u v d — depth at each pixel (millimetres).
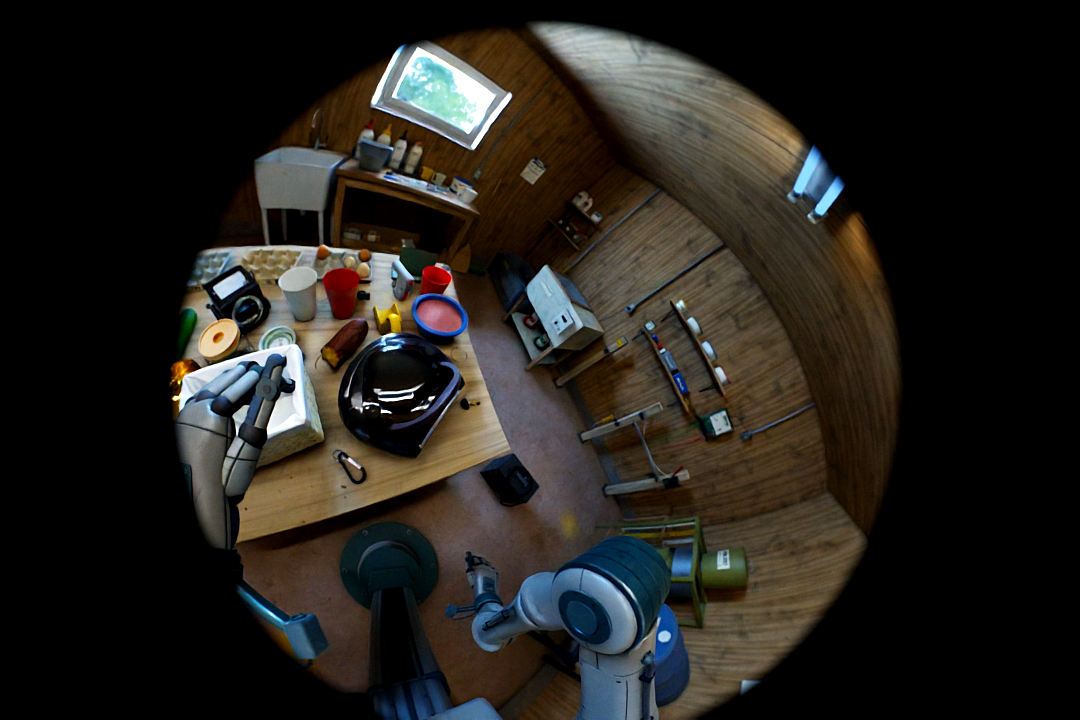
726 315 1171
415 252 486
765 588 399
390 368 307
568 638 845
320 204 498
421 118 515
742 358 1131
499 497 1248
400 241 1333
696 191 808
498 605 250
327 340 310
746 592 484
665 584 94
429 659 177
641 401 1852
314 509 181
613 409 2082
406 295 484
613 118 663
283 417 187
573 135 1007
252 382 50
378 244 1140
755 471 1066
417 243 1481
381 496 286
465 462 450
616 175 1447
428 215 1418
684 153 555
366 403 265
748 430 1131
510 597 880
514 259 2528
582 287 2112
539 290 1759
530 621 127
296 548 326
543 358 1921
